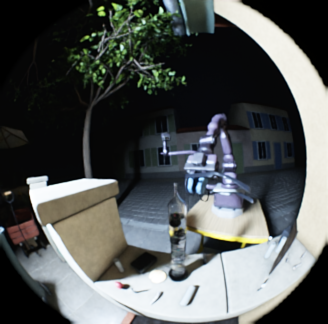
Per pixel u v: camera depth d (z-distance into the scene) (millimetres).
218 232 406
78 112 1799
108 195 303
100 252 207
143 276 191
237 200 500
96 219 235
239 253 210
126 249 315
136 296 112
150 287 150
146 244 1299
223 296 76
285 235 121
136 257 276
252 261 147
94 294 285
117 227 315
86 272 125
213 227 456
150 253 301
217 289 107
